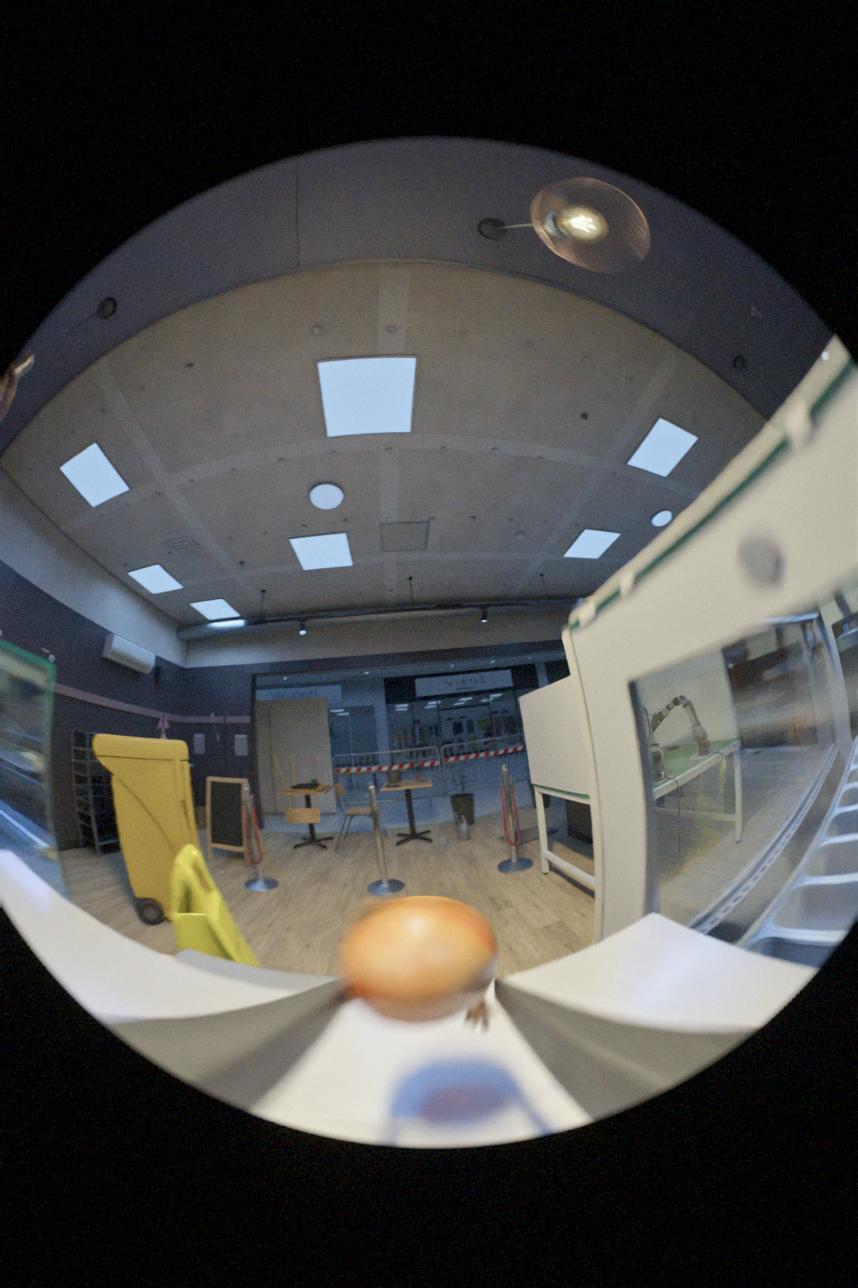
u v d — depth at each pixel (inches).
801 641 4.01
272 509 91.20
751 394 24.80
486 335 44.96
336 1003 2.01
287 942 41.31
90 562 74.76
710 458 72.08
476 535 124.24
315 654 173.39
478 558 141.92
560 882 63.60
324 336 40.80
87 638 75.33
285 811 179.58
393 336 44.08
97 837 49.05
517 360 51.36
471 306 37.58
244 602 148.53
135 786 43.68
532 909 53.43
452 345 47.64
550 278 18.55
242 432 59.34
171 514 76.86
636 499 101.97
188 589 123.57
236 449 63.87
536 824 120.98
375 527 111.69
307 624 165.18
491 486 96.79
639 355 42.93
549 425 71.31
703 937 3.90
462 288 33.13
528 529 122.47
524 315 38.94
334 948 41.98
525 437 76.18
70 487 41.96
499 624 193.24
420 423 69.89
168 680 138.80
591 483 94.93
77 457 35.21
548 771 72.25
